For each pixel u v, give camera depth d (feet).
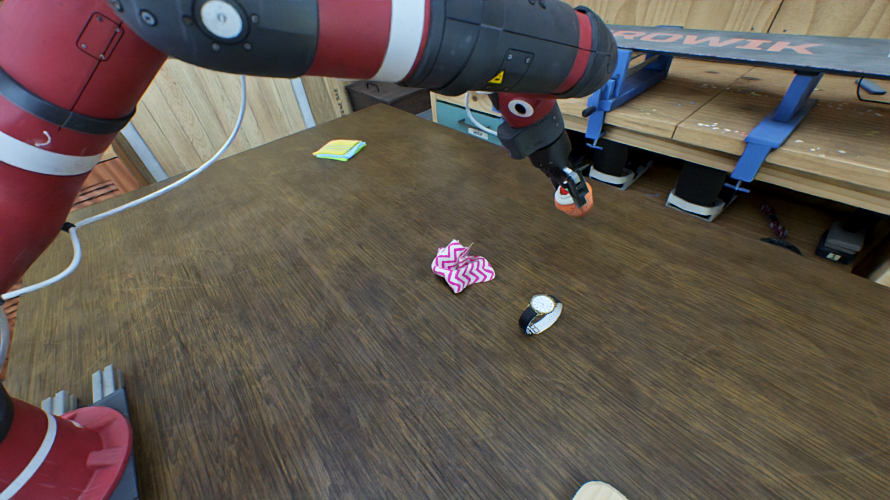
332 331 2.118
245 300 2.386
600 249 2.437
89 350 2.184
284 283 2.478
